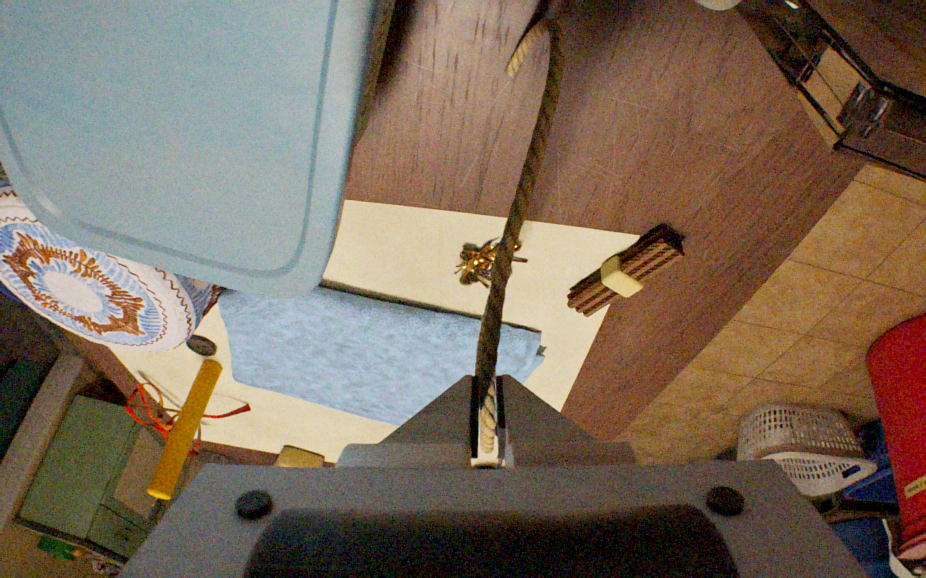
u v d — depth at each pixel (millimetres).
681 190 267
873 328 1509
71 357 2329
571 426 124
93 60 126
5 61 125
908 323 1437
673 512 61
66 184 167
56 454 2115
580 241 306
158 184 164
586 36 208
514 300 358
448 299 365
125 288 283
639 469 90
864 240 1229
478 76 229
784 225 275
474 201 290
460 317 371
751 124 229
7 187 235
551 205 286
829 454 1761
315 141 144
